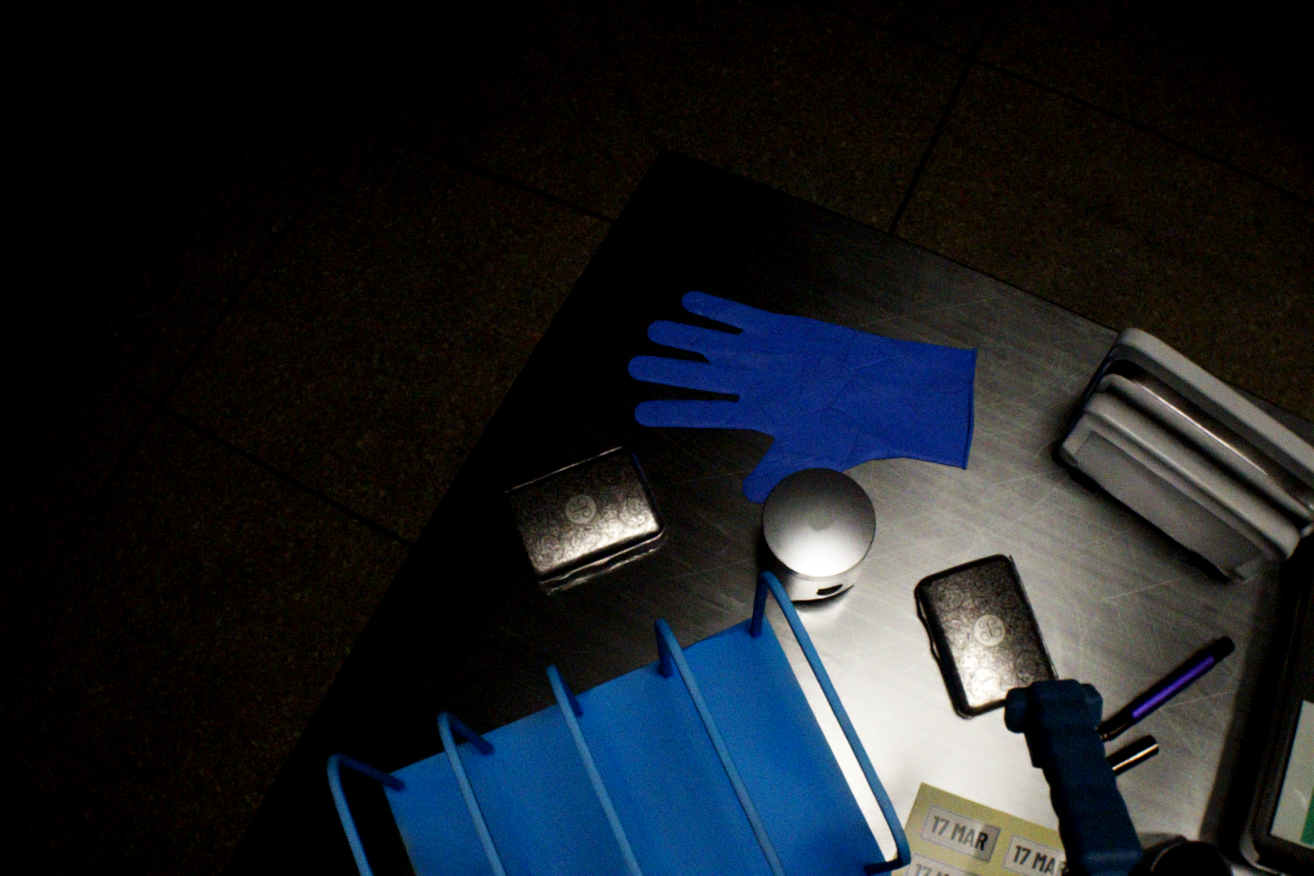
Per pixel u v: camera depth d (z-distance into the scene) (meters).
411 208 1.925
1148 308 1.740
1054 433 0.691
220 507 1.699
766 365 0.723
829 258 0.759
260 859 0.607
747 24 2.068
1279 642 0.617
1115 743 0.602
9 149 2.099
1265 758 0.555
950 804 0.595
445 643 0.659
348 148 2.001
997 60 1.995
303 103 2.063
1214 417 0.570
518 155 1.959
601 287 0.761
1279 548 0.550
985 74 1.980
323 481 1.706
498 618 0.664
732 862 0.576
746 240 0.770
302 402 1.770
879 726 0.620
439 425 1.734
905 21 2.051
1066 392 0.703
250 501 1.700
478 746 0.586
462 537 0.688
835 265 0.756
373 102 2.047
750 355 0.727
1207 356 1.694
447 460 1.707
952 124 1.930
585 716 0.617
